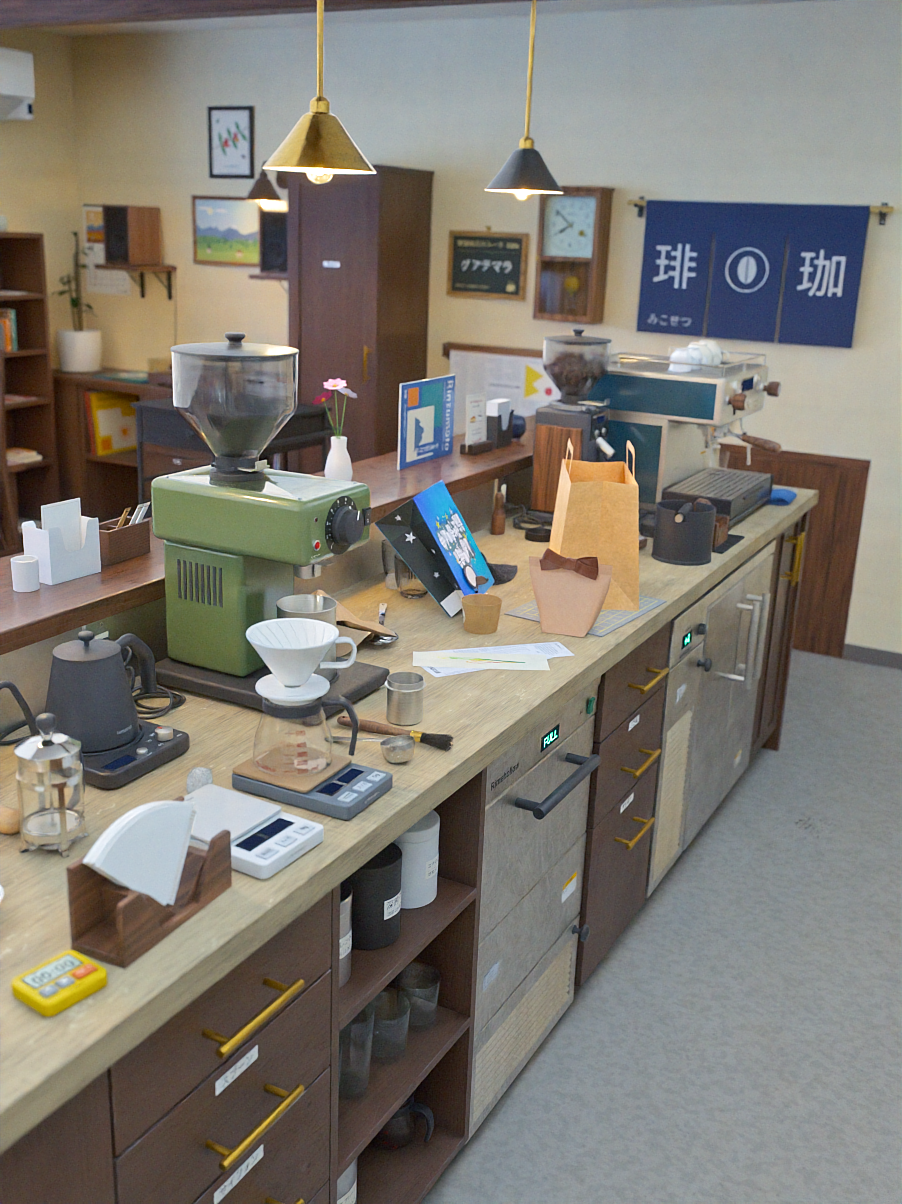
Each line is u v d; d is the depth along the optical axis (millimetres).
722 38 4545
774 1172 2192
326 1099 1632
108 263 5881
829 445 4725
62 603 1869
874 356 4565
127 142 5981
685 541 2818
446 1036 1988
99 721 1658
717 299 4740
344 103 5362
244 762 1651
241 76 5579
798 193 4551
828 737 4125
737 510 3211
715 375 3108
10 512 4492
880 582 4761
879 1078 2450
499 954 2137
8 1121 1045
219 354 1778
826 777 3816
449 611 2387
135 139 5954
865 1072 2466
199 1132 1373
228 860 1381
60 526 1984
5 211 5828
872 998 2709
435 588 2386
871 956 2868
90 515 6173
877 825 3515
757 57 4503
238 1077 1426
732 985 2736
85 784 1539
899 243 4428
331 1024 1608
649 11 4647
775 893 3128
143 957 1258
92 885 1267
